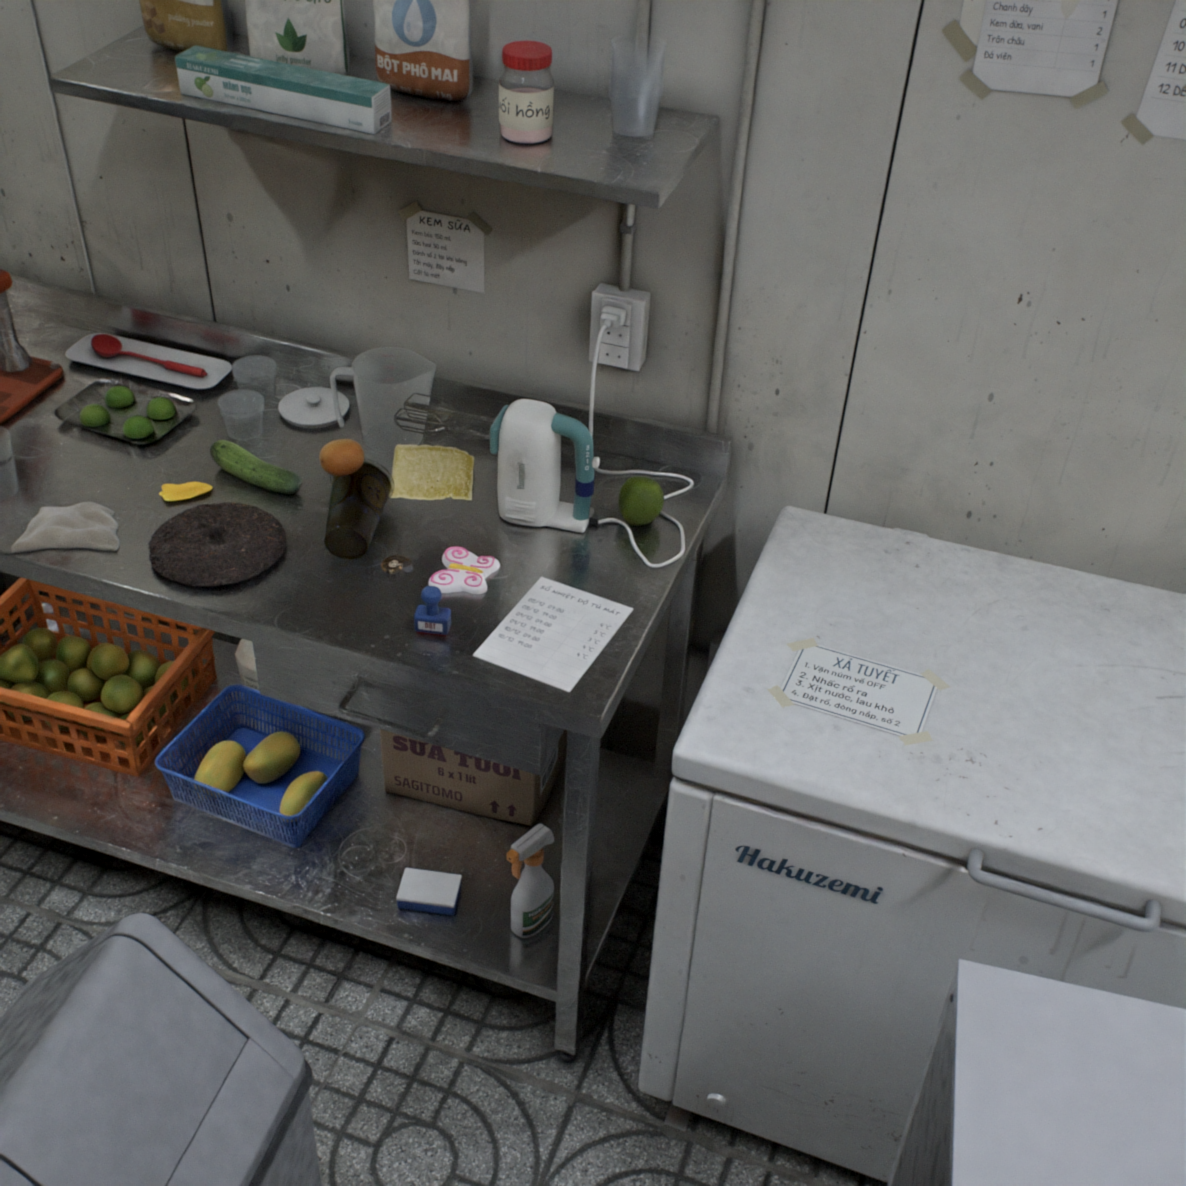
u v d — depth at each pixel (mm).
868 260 2069
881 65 1907
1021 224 1966
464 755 2565
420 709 2033
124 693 2726
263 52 2055
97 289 2622
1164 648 2038
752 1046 2195
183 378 2519
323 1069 2472
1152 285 1955
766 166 2040
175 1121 1594
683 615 2472
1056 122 1875
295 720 2744
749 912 2011
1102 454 2124
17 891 2747
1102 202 1913
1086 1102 1503
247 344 2521
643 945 2680
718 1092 2299
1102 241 1943
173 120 2347
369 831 2625
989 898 1829
